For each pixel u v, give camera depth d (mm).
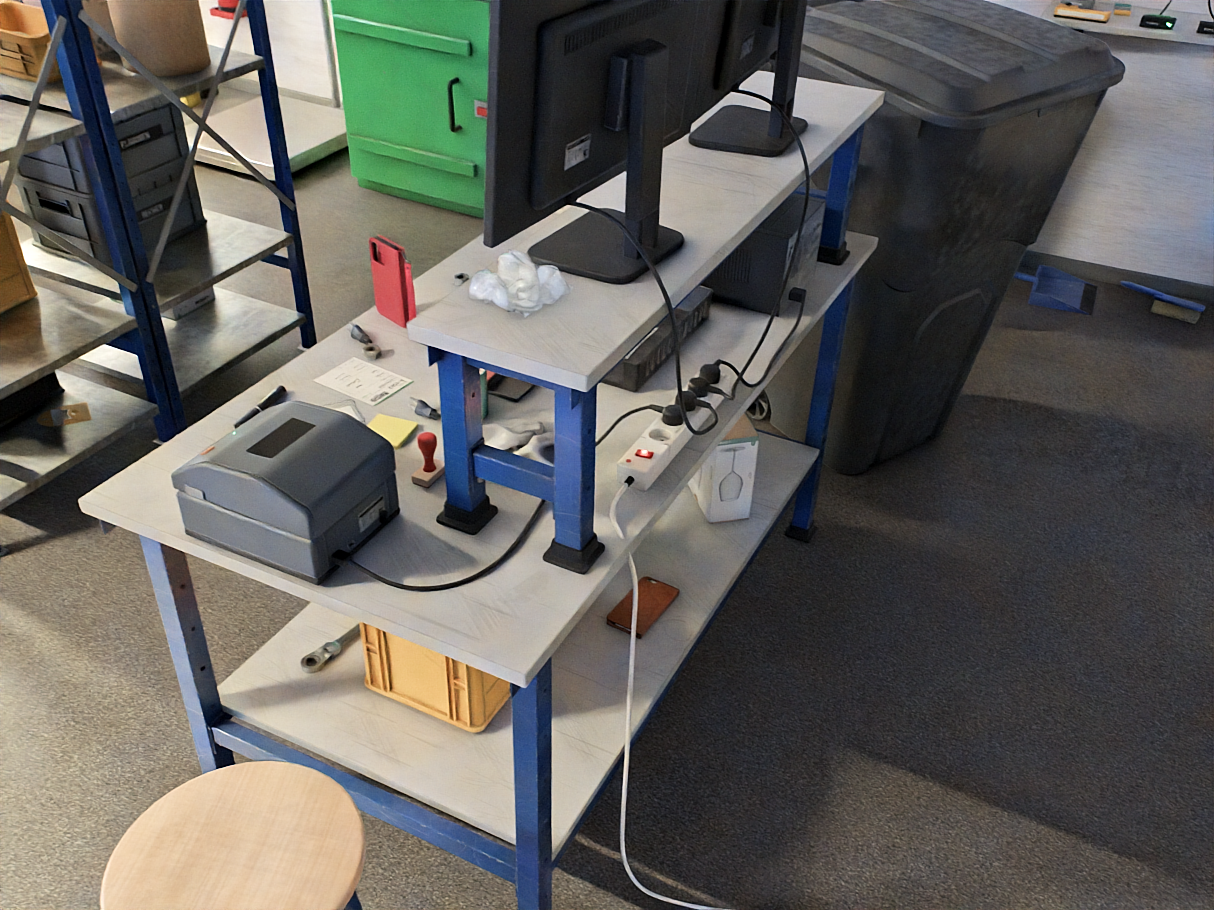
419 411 2049
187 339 3632
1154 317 4212
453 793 2064
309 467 1656
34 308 3186
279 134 3448
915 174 2706
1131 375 3883
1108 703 2695
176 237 3547
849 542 3134
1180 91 4013
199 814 1641
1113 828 2420
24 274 3170
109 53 3271
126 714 2588
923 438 3503
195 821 1632
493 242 1556
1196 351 4020
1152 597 2995
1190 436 3597
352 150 4848
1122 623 2913
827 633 2847
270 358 3826
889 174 2765
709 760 2518
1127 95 4088
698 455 1981
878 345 3051
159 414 3352
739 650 2790
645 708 2235
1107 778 2522
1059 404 3728
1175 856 2373
